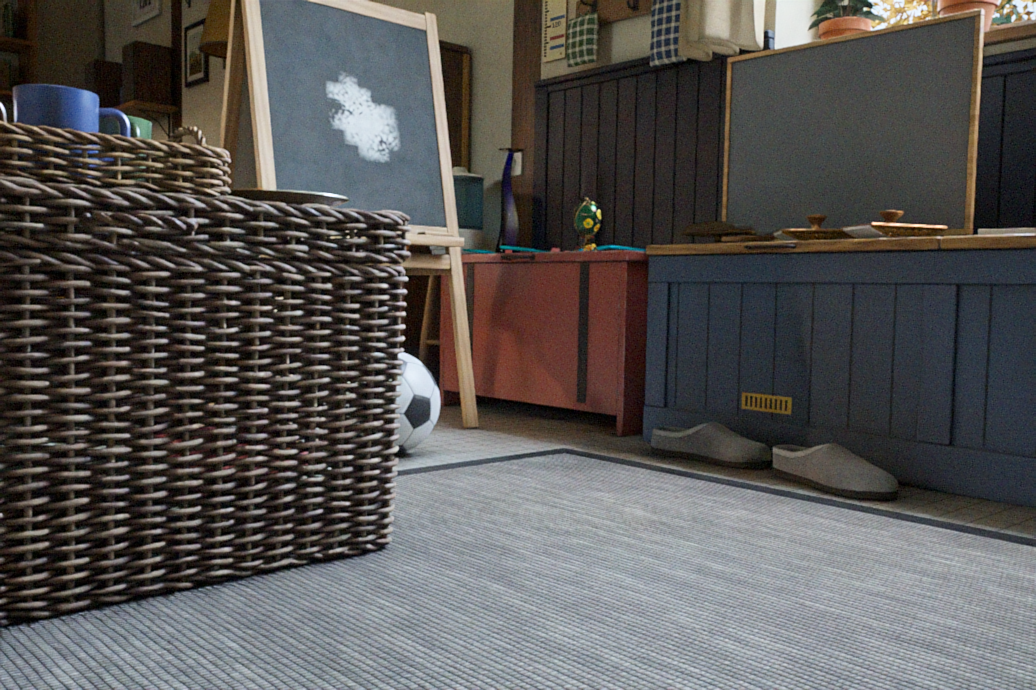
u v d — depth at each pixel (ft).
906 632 3.215
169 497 3.419
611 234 9.403
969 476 5.526
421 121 7.905
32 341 3.061
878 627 3.256
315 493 3.843
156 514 3.408
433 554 4.022
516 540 4.274
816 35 8.498
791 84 7.190
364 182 7.436
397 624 3.178
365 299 3.897
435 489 5.327
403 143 7.747
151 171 3.361
